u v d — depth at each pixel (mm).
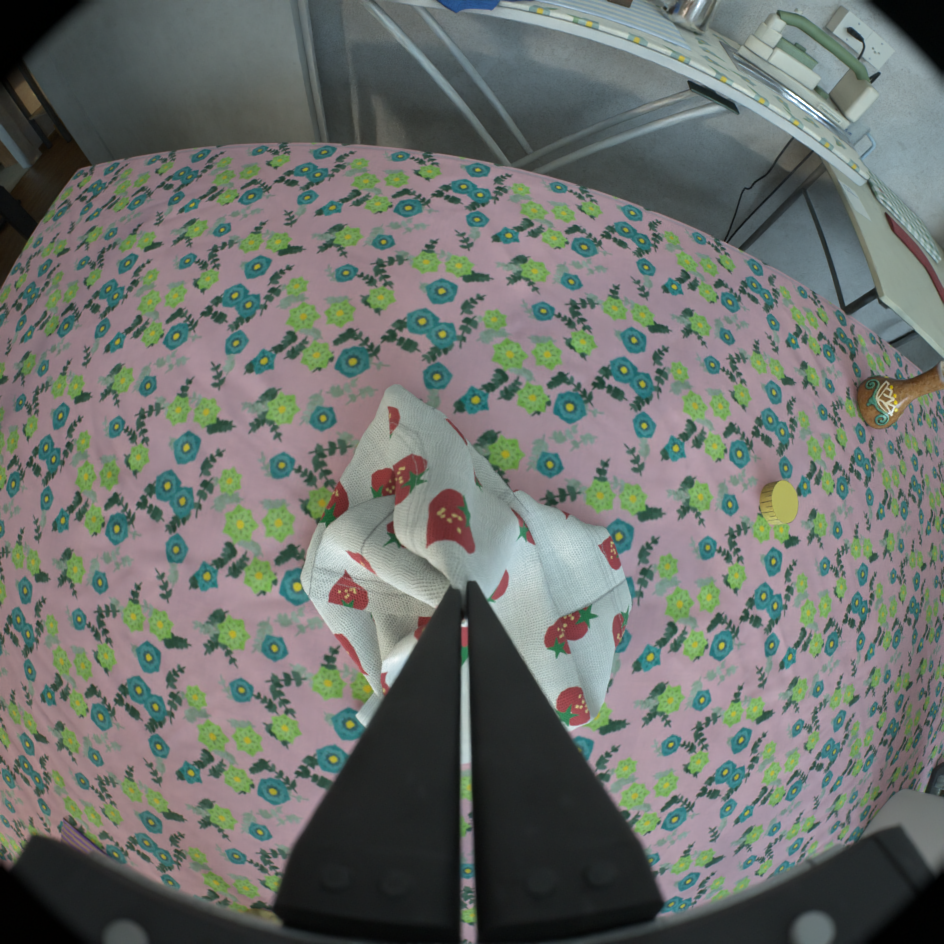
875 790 279
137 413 273
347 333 307
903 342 983
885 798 278
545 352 324
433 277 326
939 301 515
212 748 232
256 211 322
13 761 178
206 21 435
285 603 264
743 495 323
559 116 839
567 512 301
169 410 278
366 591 257
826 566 323
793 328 376
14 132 830
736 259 383
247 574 264
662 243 369
